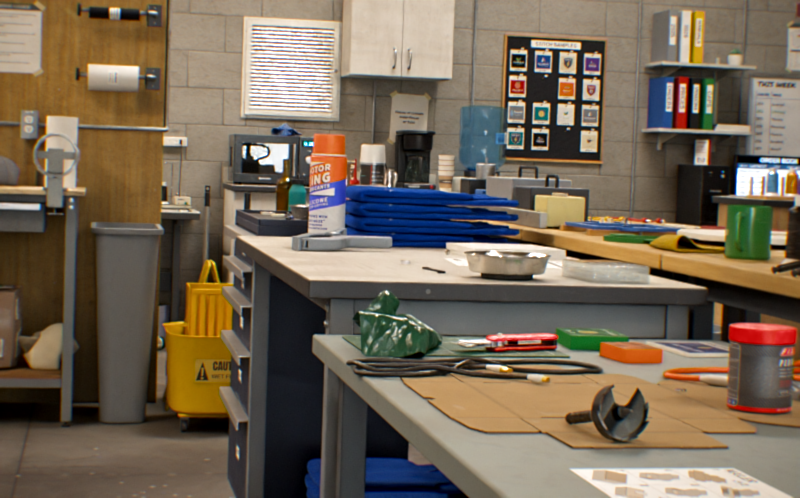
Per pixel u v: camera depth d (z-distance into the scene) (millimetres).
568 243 3412
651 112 9009
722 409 1761
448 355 2169
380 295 2235
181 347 5775
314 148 3454
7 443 5495
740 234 2756
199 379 5772
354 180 4388
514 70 8909
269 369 3806
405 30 8457
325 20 8697
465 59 8868
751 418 1703
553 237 3524
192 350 5764
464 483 1406
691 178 8831
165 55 6417
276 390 3812
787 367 1740
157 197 6445
